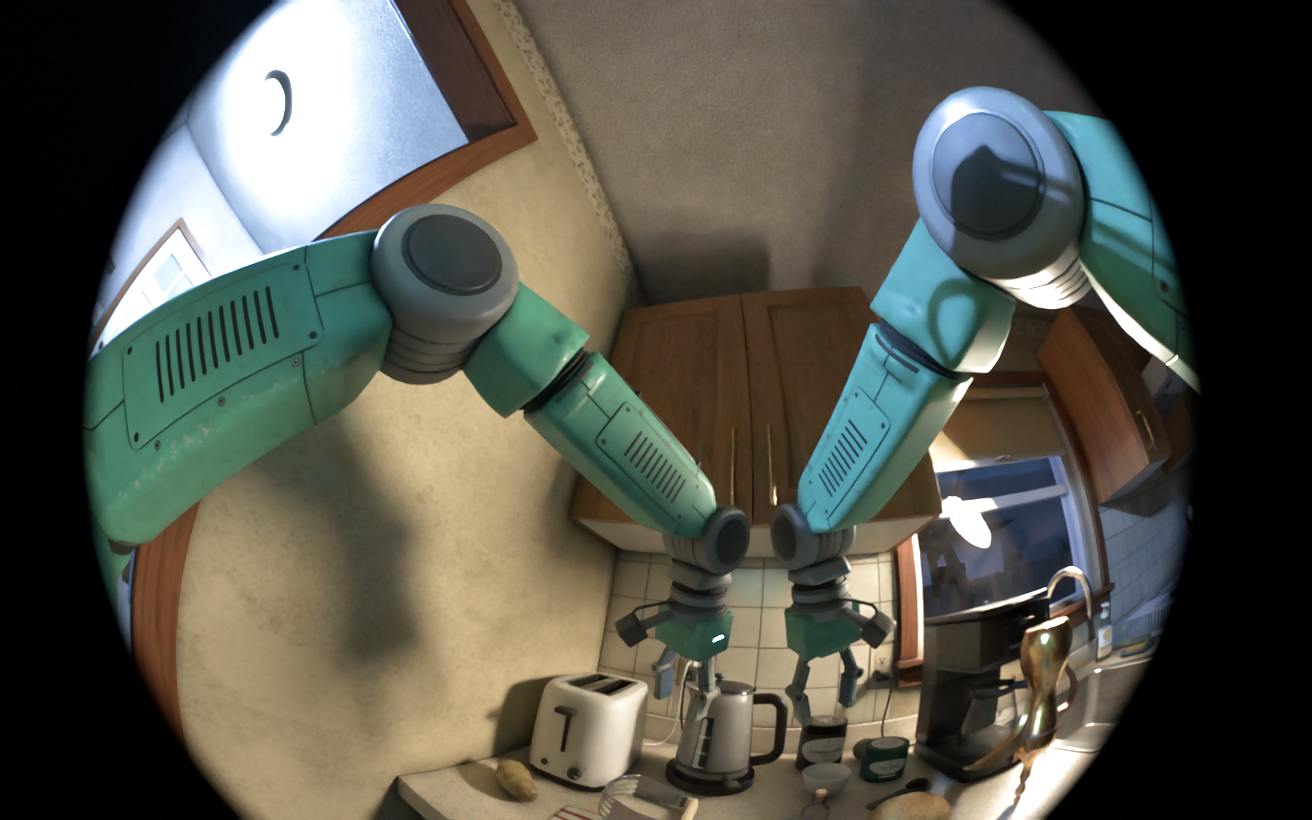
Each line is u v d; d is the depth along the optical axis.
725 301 0.949
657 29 0.462
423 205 0.146
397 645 0.286
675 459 0.281
